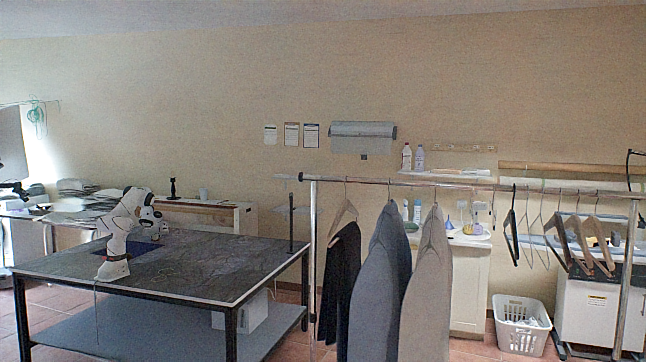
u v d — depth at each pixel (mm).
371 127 3962
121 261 2856
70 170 5339
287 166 4464
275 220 4591
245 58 4439
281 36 4292
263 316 3446
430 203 4080
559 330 3513
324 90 4236
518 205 3850
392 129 3935
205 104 4651
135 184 5073
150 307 3660
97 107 5084
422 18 3875
